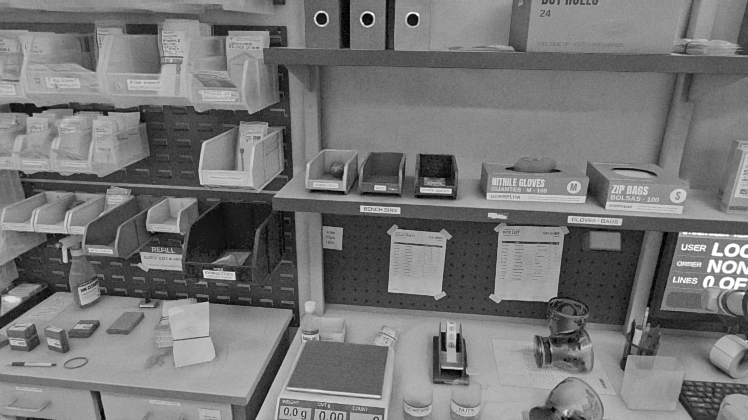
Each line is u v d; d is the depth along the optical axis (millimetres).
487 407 1195
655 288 1379
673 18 977
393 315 1587
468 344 1441
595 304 1483
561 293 1484
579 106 1315
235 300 1653
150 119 1467
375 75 1350
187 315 1281
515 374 1313
